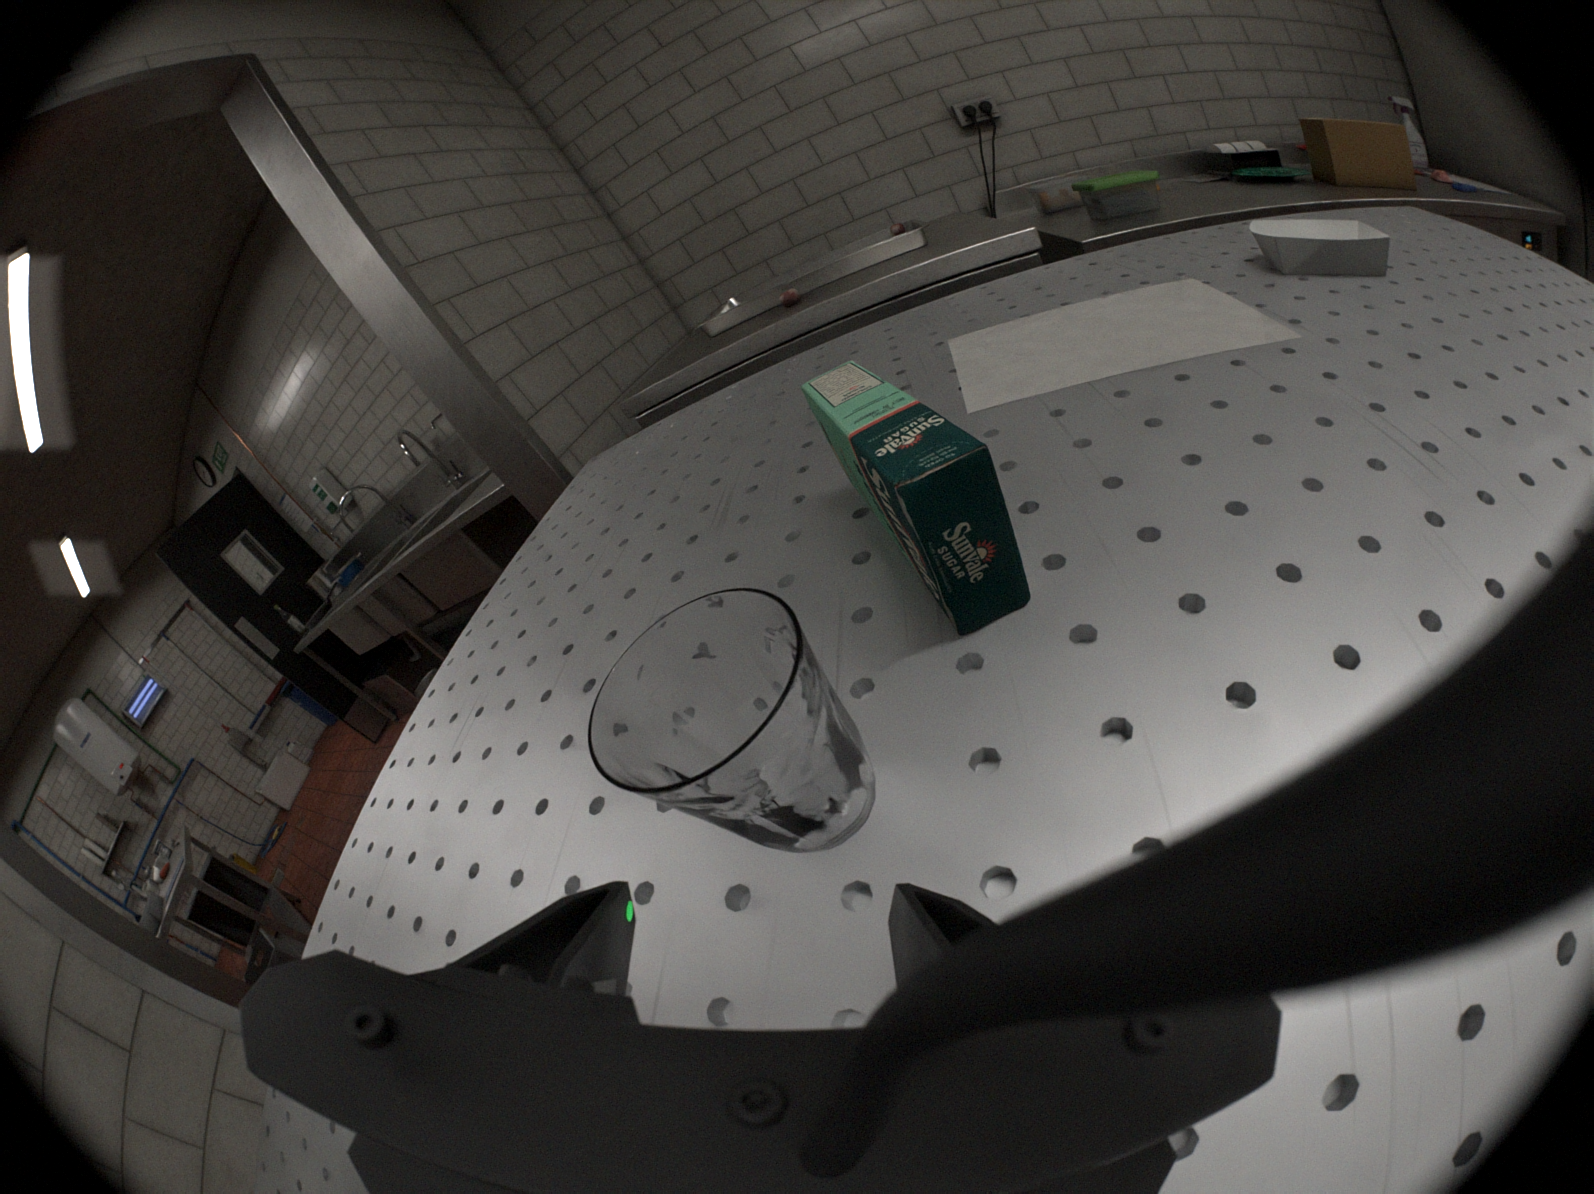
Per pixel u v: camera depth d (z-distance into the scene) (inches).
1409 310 7.28
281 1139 4.56
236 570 85.60
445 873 10.96
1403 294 7.76
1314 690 4.96
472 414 32.49
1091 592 8.31
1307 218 14.81
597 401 42.43
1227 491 8.01
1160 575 7.74
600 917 3.22
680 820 9.10
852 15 29.84
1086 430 11.50
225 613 81.41
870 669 9.64
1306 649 5.37
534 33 30.62
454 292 29.26
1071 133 35.99
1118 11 21.91
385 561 84.61
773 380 27.57
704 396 36.01
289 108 13.41
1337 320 9.03
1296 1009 2.63
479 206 31.78
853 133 41.12
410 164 24.77
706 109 40.05
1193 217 21.89
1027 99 34.23
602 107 39.54
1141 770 5.86
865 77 35.73
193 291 42.52
